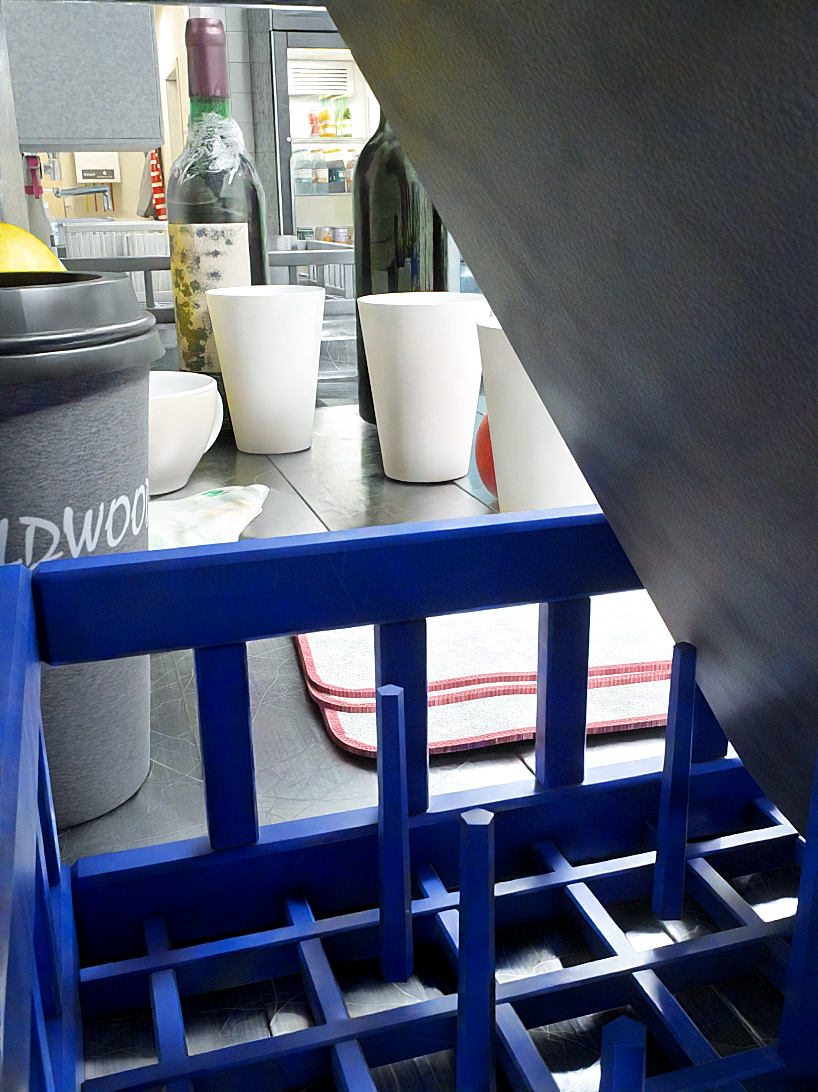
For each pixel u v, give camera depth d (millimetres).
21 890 139
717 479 167
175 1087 211
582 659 280
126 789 332
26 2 1911
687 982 246
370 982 255
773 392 133
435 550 256
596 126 131
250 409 771
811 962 204
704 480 172
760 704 222
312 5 1486
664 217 130
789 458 141
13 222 987
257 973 251
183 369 840
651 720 368
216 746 256
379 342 668
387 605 257
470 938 179
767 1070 212
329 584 251
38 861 201
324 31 5225
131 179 10730
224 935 272
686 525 193
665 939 268
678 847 251
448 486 691
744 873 287
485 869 175
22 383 269
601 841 297
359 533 256
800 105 96
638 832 300
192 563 240
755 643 201
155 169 10159
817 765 195
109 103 1997
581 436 216
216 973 248
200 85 784
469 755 357
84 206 10675
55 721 305
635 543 229
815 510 144
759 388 136
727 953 247
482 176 175
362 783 342
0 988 111
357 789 338
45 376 267
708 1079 210
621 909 279
